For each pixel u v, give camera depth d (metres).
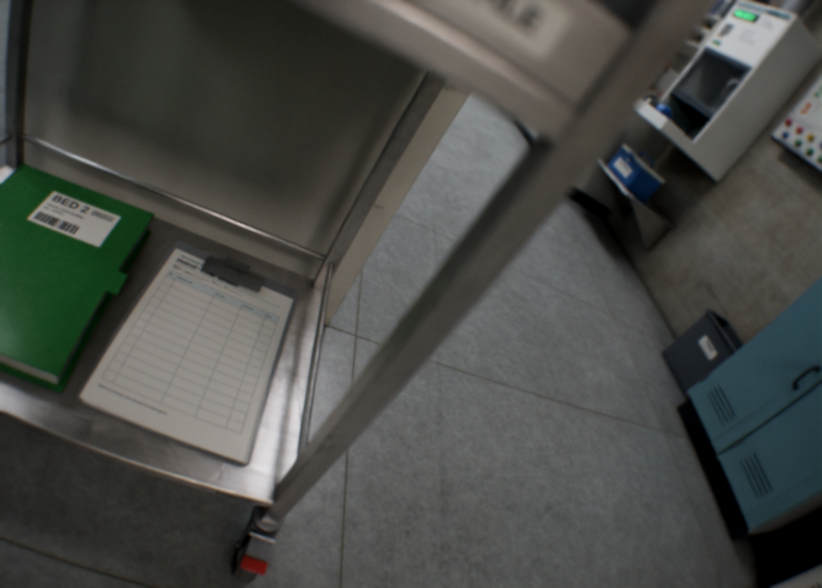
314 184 0.762
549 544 0.852
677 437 1.453
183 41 0.579
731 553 1.123
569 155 0.204
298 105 0.666
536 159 0.212
